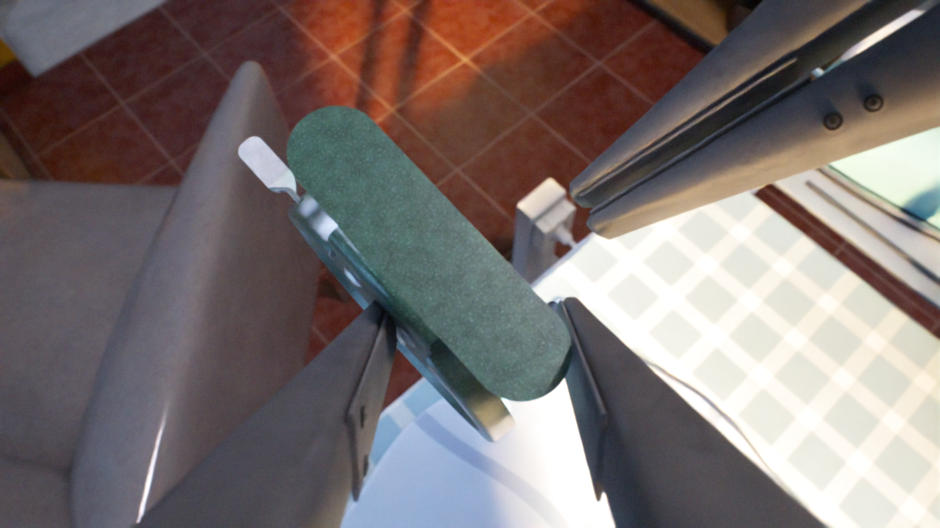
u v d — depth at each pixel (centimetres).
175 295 73.7
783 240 57.7
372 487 48.9
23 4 197.0
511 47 185.5
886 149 56.2
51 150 172.6
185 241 76.8
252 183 85.8
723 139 14.5
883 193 58.8
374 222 13.5
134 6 195.5
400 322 13.6
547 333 13.1
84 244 102.9
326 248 14.6
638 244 57.7
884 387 51.8
